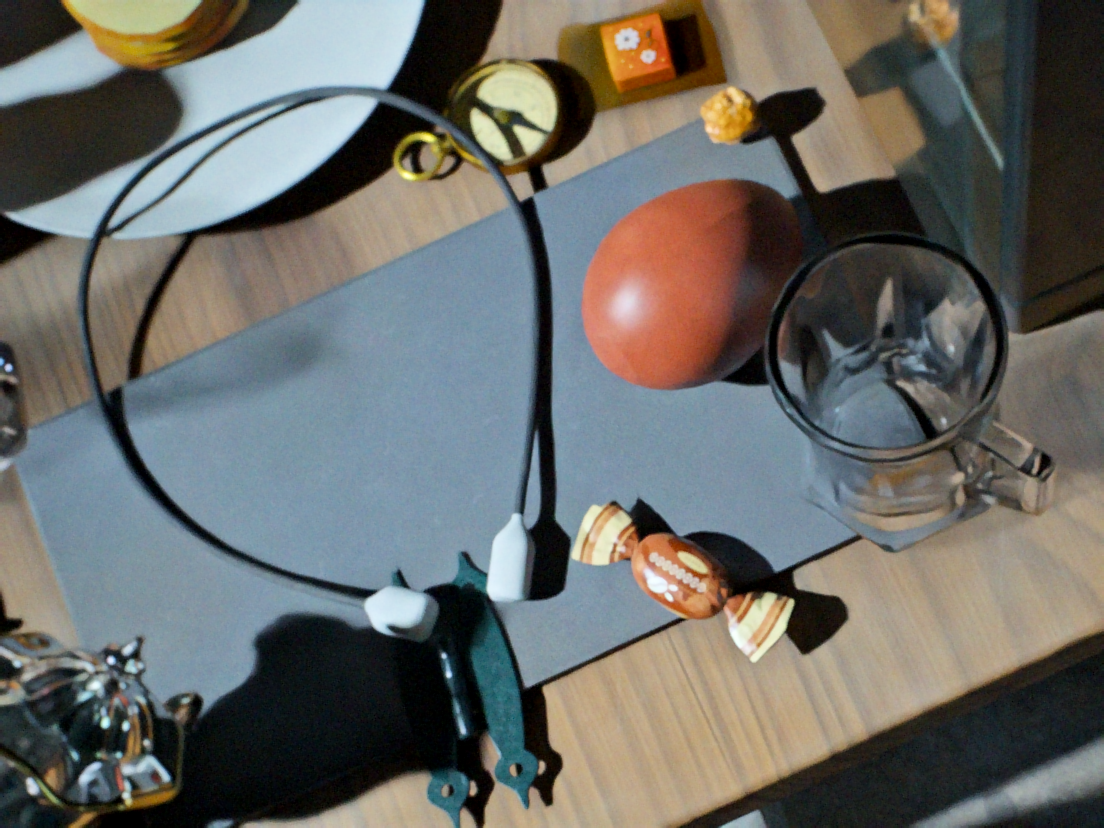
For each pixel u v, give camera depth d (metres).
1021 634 0.615
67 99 0.687
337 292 0.661
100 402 0.656
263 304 0.668
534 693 0.627
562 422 0.642
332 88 0.659
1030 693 1.458
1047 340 0.636
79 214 0.664
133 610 0.643
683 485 0.633
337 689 0.629
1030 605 0.616
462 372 0.650
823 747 0.613
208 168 0.671
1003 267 0.593
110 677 0.562
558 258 0.656
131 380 0.662
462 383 0.649
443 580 0.634
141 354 0.669
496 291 0.655
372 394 0.652
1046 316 0.629
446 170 0.672
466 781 0.616
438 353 0.652
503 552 0.622
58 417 0.662
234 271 0.672
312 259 0.670
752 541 0.626
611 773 0.618
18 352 0.674
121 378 0.667
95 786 0.553
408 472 0.644
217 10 0.675
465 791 0.616
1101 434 0.627
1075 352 0.634
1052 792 1.440
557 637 0.626
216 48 0.686
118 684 0.564
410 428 0.647
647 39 0.664
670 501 0.632
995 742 1.454
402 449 0.646
